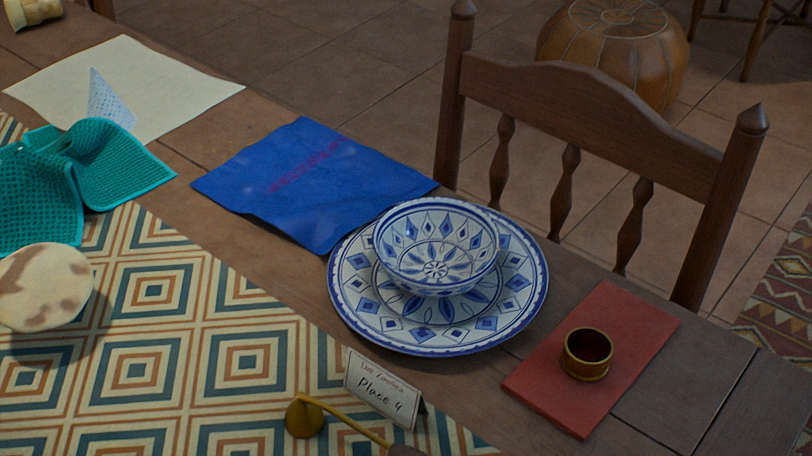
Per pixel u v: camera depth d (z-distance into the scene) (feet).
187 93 3.741
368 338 2.486
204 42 9.152
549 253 2.877
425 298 2.678
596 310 2.629
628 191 6.975
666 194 6.938
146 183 3.203
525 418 2.338
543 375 2.426
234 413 2.353
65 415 2.350
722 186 2.660
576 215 6.733
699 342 2.550
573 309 2.635
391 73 8.564
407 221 2.790
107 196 3.128
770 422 2.314
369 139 7.622
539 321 2.627
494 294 2.688
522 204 6.851
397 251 2.751
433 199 2.783
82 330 2.607
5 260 2.532
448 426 2.311
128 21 9.595
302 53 8.926
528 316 2.553
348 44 9.072
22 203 2.915
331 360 2.503
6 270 2.496
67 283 2.515
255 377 2.454
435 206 2.795
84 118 3.364
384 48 8.991
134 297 2.720
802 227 6.573
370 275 2.749
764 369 2.463
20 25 4.206
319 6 9.833
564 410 2.327
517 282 2.689
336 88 8.340
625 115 2.824
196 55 8.920
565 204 3.207
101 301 2.707
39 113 3.621
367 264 2.774
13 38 4.196
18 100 3.719
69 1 4.533
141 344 2.559
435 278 2.695
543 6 9.775
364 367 2.322
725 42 9.043
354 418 2.336
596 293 2.688
